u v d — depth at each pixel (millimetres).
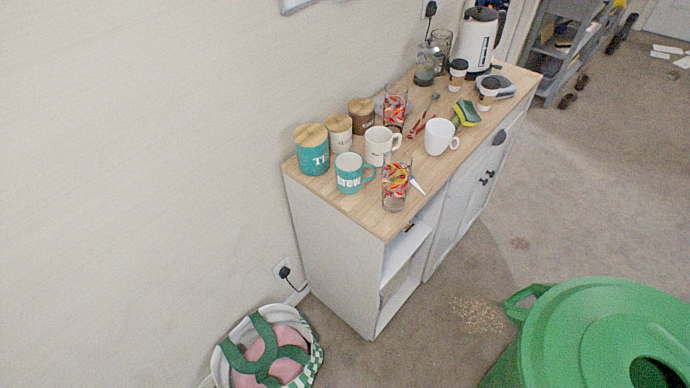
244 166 1032
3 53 532
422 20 1371
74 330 869
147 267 944
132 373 1109
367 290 1243
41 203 673
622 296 972
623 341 887
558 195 2155
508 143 1615
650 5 3296
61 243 739
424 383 1512
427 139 1071
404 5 1235
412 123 1231
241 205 1106
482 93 1211
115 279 886
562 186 2201
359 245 1072
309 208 1165
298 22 922
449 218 1447
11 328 748
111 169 742
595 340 890
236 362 1311
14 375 806
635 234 1959
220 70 820
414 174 1073
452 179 1188
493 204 2126
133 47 660
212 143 905
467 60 1349
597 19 2816
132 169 777
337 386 1515
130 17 633
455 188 1232
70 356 898
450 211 1356
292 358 1327
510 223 2033
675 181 2199
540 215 2063
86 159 695
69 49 589
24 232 675
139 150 767
